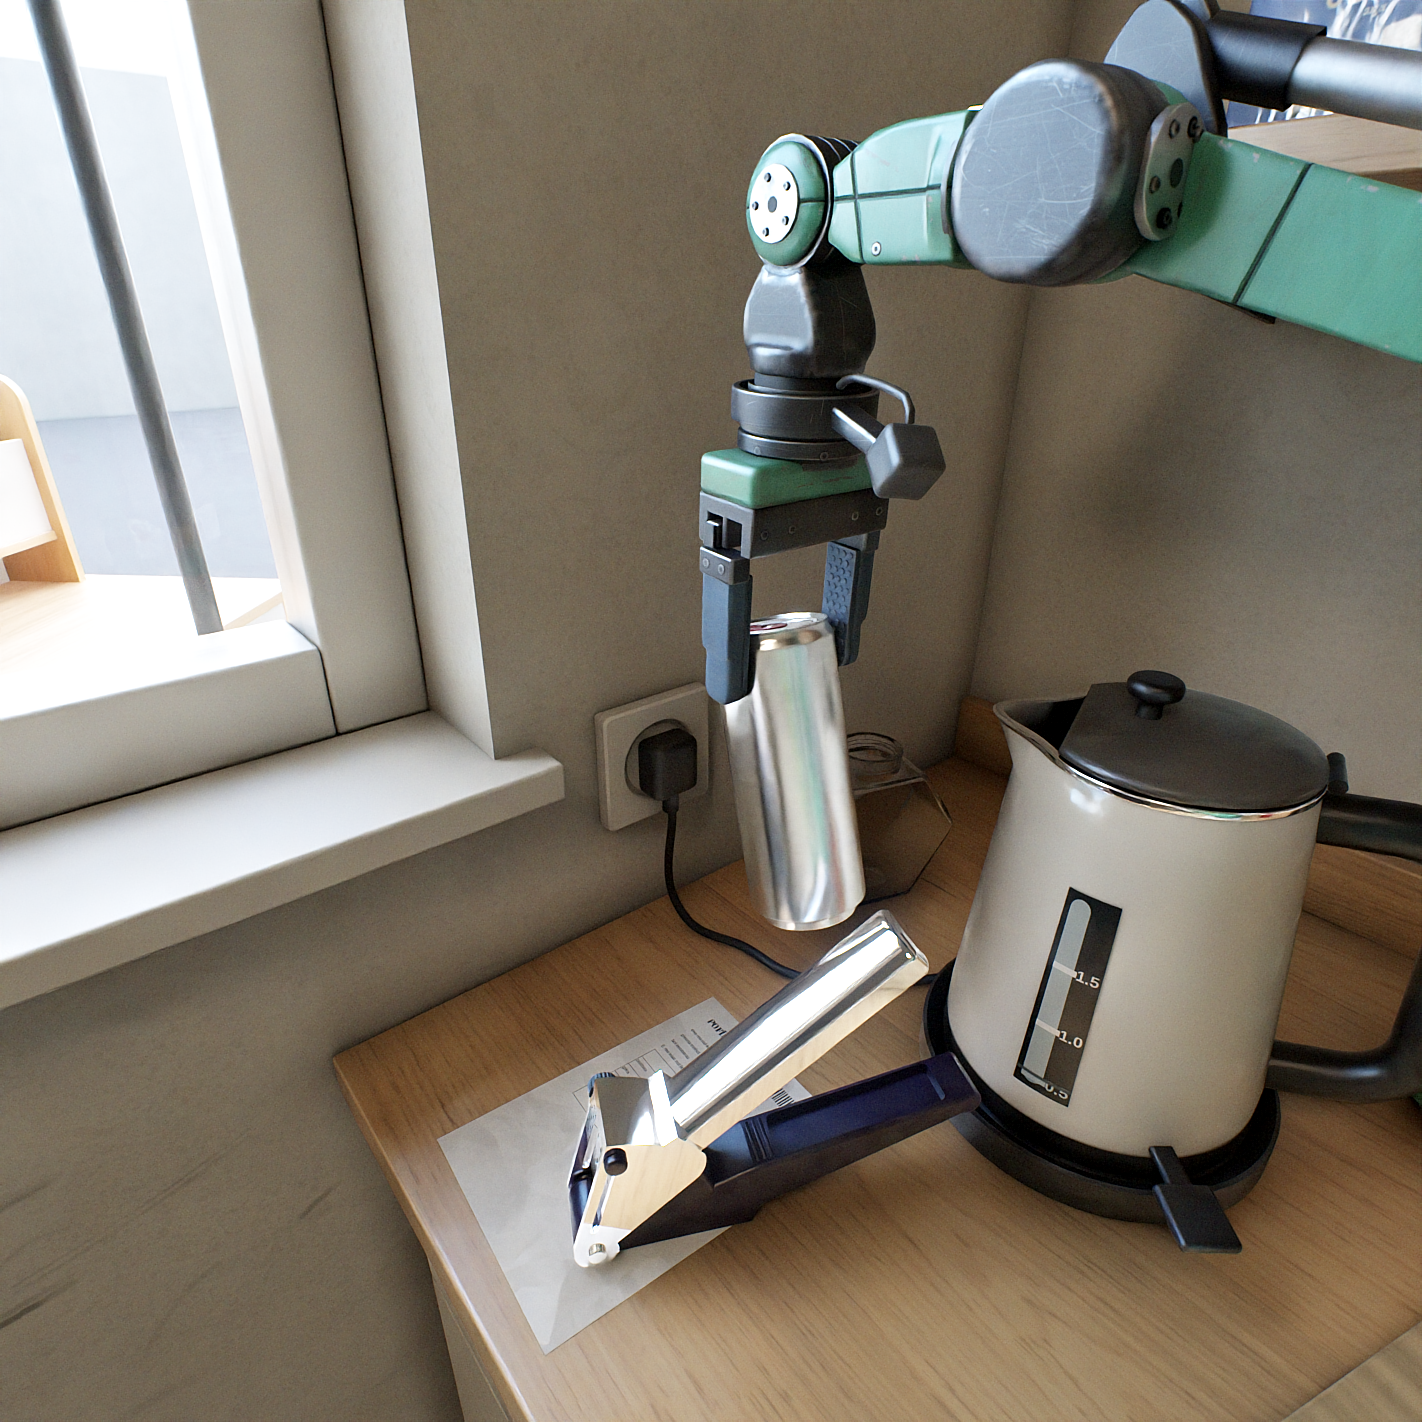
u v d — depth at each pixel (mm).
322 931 476
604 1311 377
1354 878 589
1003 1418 341
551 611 497
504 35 378
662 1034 517
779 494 333
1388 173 327
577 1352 362
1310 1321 374
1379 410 524
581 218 428
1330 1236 407
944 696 793
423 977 531
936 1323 373
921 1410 344
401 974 520
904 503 661
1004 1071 433
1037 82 220
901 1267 394
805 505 345
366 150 415
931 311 606
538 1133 456
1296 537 577
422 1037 516
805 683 382
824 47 480
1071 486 686
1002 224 237
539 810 542
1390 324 205
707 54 439
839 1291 385
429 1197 424
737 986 554
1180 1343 366
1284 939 378
